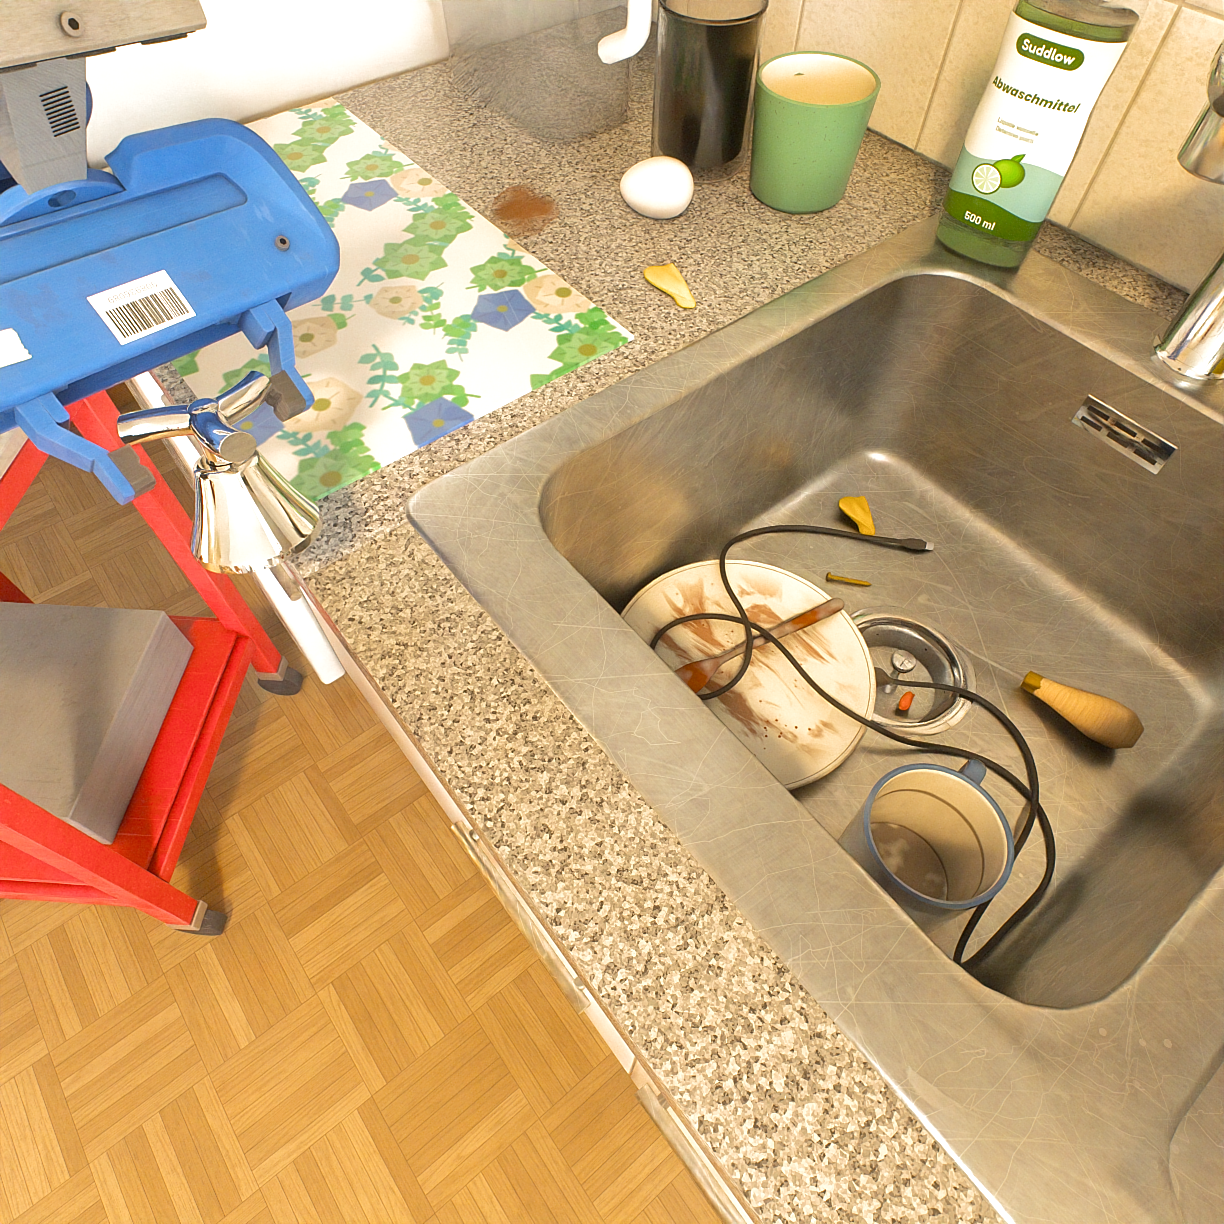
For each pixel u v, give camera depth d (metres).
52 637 1.084
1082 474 0.593
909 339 0.635
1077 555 0.631
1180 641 0.597
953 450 0.675
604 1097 1.062
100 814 0.999
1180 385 0.516
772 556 0.668
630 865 0.342
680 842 0.348
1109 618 0.628
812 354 0.581
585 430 0.489
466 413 0.494
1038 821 0.542
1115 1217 0.275
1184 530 0.554
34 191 0.298
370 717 1.373
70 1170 1.014
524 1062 1.084
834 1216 0.275
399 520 0.450
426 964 1.153
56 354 0.306
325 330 0.538
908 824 0.526
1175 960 0.321
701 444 0.563
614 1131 1.041
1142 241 0.577
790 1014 0.310
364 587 0.424
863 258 0.594
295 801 1.288
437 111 0.720
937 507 0.698
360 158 0.666
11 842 0.799
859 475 0.720
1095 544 0.614
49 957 1.154
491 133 0.698
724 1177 0.302
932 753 0.570
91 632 1.089
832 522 0.689
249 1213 0.991
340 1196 1.001
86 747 0.994
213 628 1.213
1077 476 0.597
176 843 1.053
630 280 0.579
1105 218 0.589
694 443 0.557
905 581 0.655
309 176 0.649
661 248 0.602
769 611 0.629
